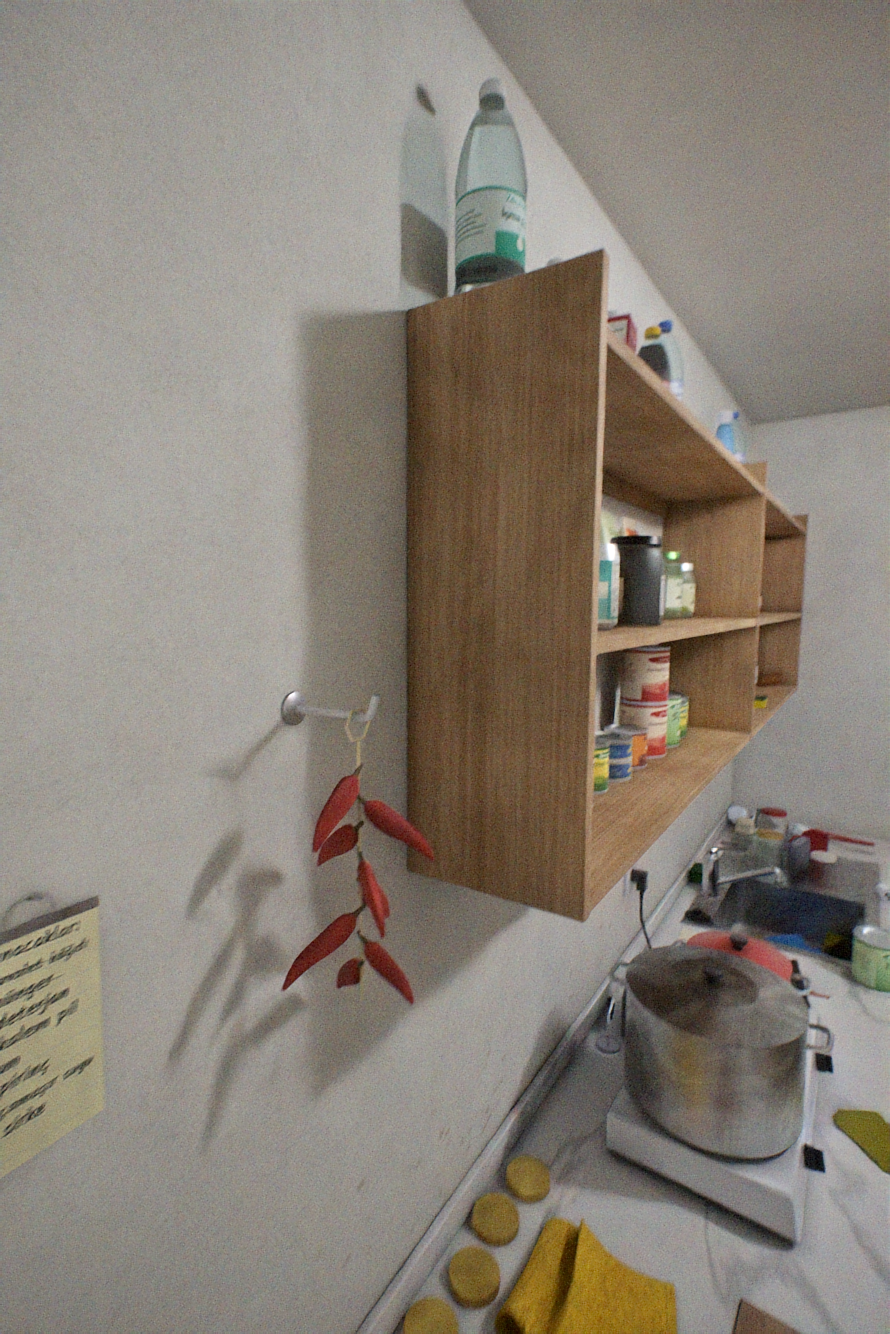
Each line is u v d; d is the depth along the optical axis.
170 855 0.548
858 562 2.570
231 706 0.591
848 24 0.866
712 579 1.667
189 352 0.537
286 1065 0.678
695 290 1.566
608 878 0.776
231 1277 0.635
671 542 1.716
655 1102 1.058
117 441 0.491
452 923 0.941
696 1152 1.024
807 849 2.293
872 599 2.555
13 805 0.446
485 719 0.751
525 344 0.688
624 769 1.191
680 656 1.726
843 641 2.618
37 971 0.463
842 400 2.416
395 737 0.800
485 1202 1.004
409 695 0.810
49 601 0.457
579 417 0.662
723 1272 0.924
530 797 0.727
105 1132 0.517
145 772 0.525
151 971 0.541
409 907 0.847
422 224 0.786
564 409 0.670
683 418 0.939
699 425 1.013
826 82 0.957
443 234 0.823
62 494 0.460
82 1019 0.492
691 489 1.523
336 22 0.654
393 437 0.763
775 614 2.199
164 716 0.536
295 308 0.628
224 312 0.562
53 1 0.443
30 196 0.435
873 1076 1.301
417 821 0.819
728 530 1.638
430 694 0.792
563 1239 0.923
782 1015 1.040
